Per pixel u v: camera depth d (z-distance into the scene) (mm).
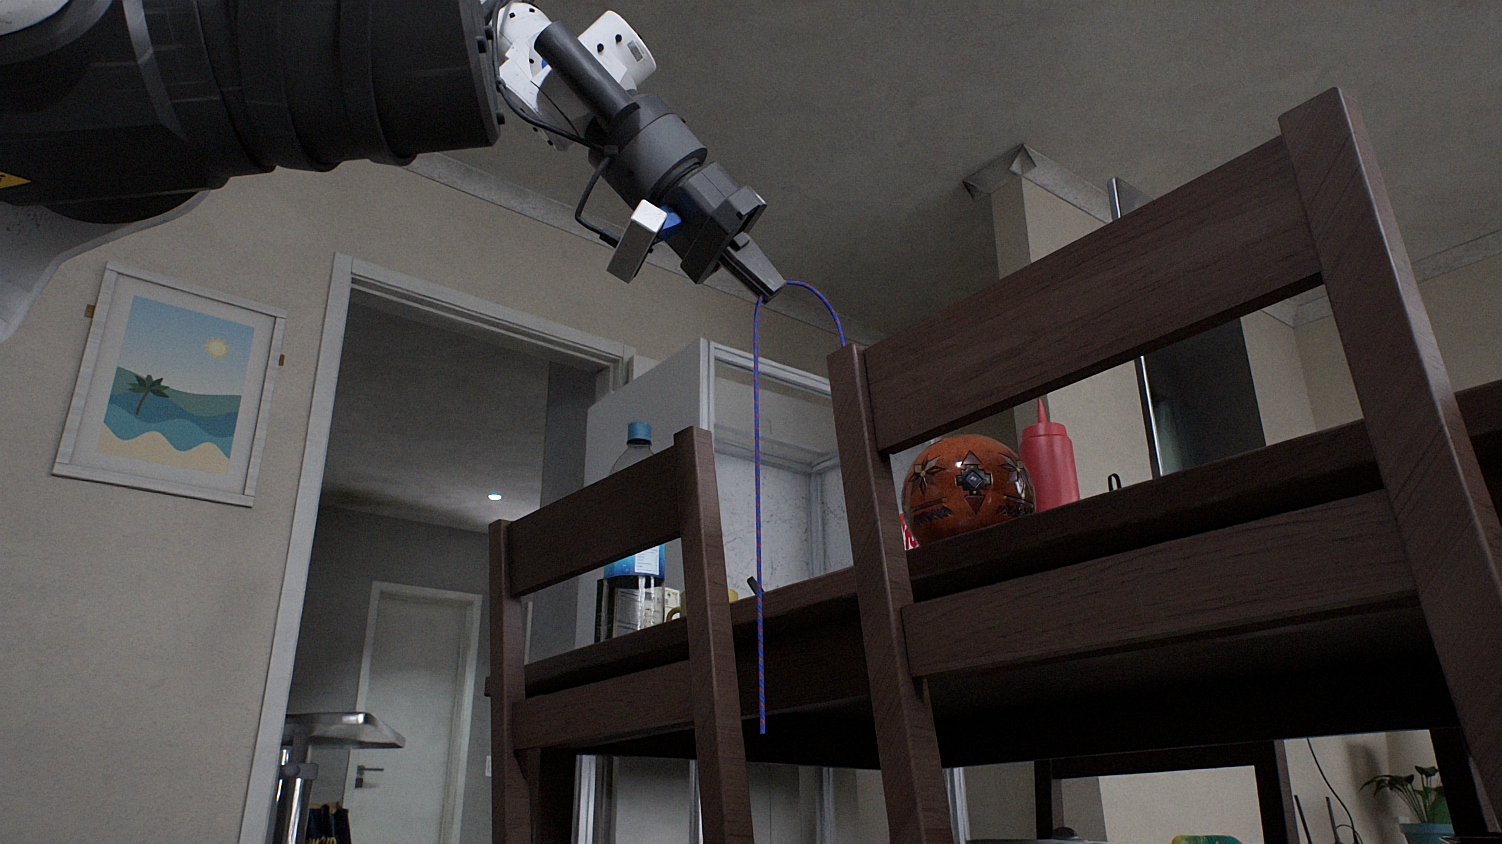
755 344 952
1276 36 2983
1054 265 726
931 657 768
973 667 745
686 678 987
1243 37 2982
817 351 4338
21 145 529
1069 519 792
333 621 6432
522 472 6128
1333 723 1328
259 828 2552
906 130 3311
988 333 763
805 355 4284
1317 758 3499
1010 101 3199
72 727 2400
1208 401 841
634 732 1267
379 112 556
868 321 4471
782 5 2826
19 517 2454
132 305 2724
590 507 1151
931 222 3787
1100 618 667
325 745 3702
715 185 950
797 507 3684
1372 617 688
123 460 2605
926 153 3420
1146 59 3050
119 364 2664
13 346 2549
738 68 3042
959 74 3085
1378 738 3813
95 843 2368
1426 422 533
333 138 565
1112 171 3535
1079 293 708
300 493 2841
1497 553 513
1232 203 634
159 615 2563
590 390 4000
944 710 1685
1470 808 1314
